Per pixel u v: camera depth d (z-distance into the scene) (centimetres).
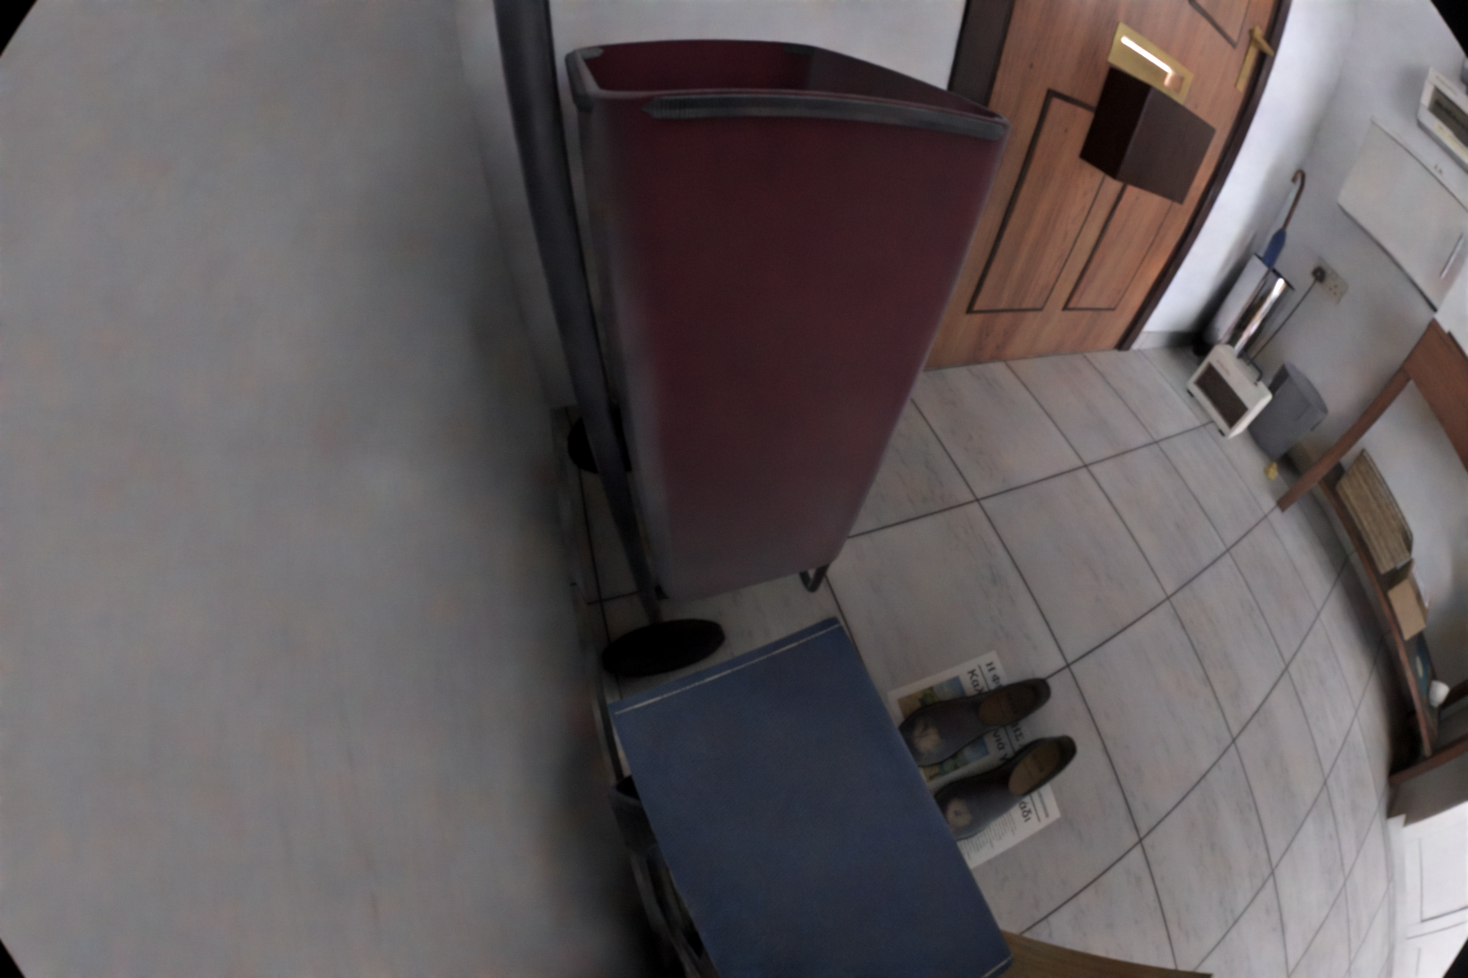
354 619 13.9
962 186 21.8
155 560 5.6
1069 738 54.4
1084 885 47.2
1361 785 40.6
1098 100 53.4
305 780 8.6
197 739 5.5
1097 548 80.9
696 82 36.5
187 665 5.9
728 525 44.1
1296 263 82.6
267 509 10.3
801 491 43.1
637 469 39.8
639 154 17.2
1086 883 47.3
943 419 97.3
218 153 6.8
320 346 14.1
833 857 25.0
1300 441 99.6
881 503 84.5
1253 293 94.0
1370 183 35.6
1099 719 62.3
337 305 15.4
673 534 42.9
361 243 17.5
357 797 10.6
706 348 27.0
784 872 24.4
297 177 11.4
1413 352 35.6
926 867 24.4
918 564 77.9
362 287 17.8
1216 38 37.1
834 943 21.7
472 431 34.1
